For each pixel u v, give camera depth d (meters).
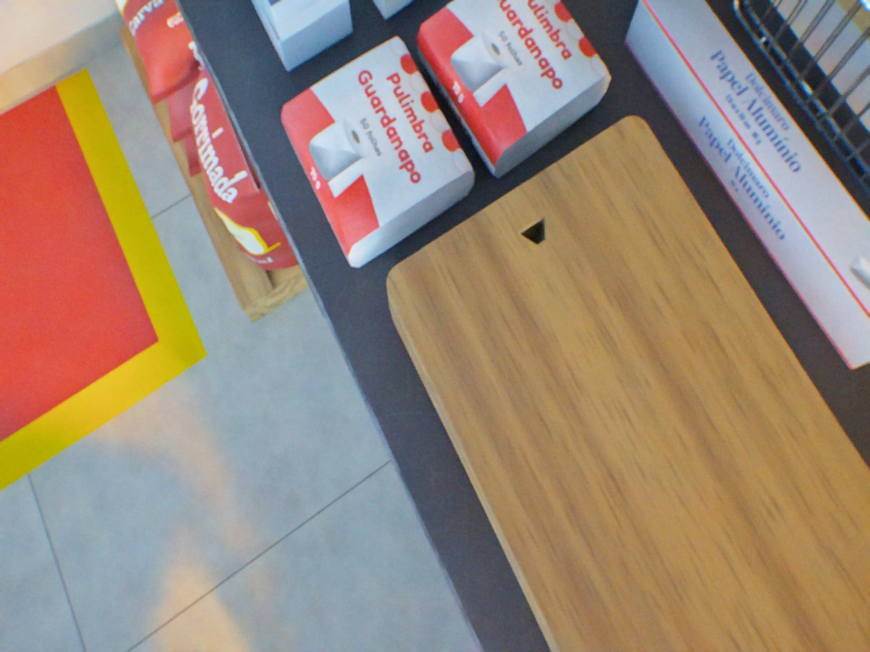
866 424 0.527
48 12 1.831
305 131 0.546
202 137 1.392
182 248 1.850
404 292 0.489
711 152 0.571
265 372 1.759
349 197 0.530
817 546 0.442
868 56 0.591
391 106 0.549
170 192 1.893
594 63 0.559
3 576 1.643
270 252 1.594
